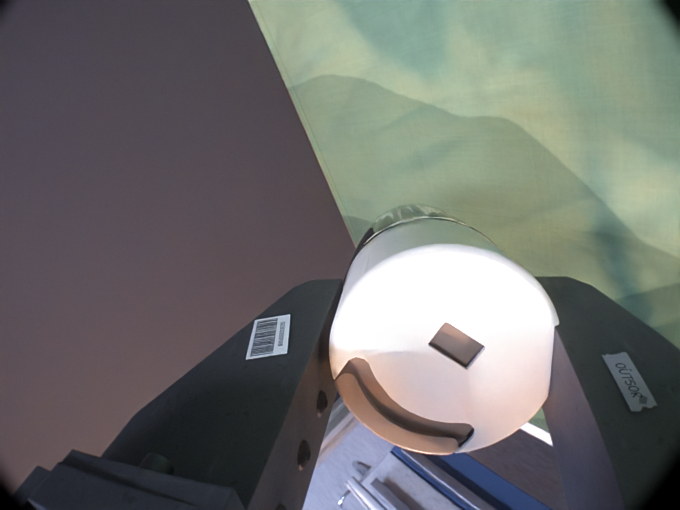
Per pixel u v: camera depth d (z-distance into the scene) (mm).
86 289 269
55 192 245
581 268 214
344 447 1503
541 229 222
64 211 251
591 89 154
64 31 227
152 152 281
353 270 105
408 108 246
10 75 213
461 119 219
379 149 294
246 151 328
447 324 84
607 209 181
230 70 306
